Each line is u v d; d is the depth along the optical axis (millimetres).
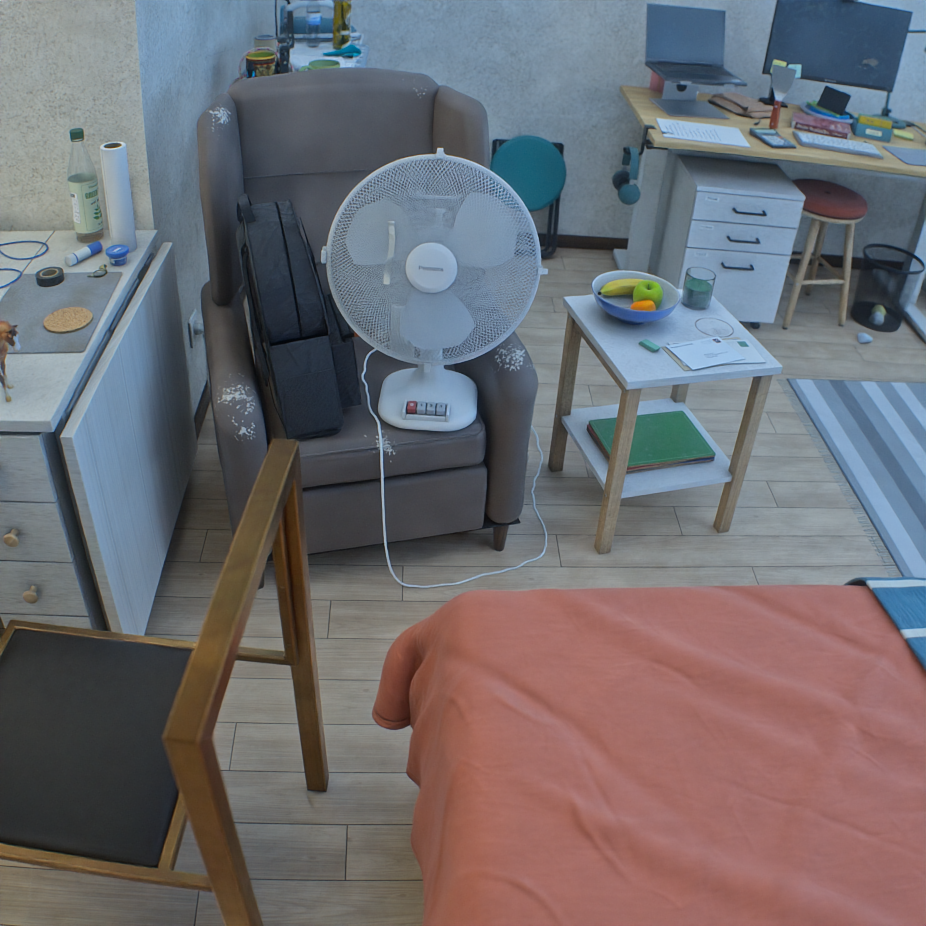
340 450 2064
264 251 1863
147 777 1321
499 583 2383
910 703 1398
